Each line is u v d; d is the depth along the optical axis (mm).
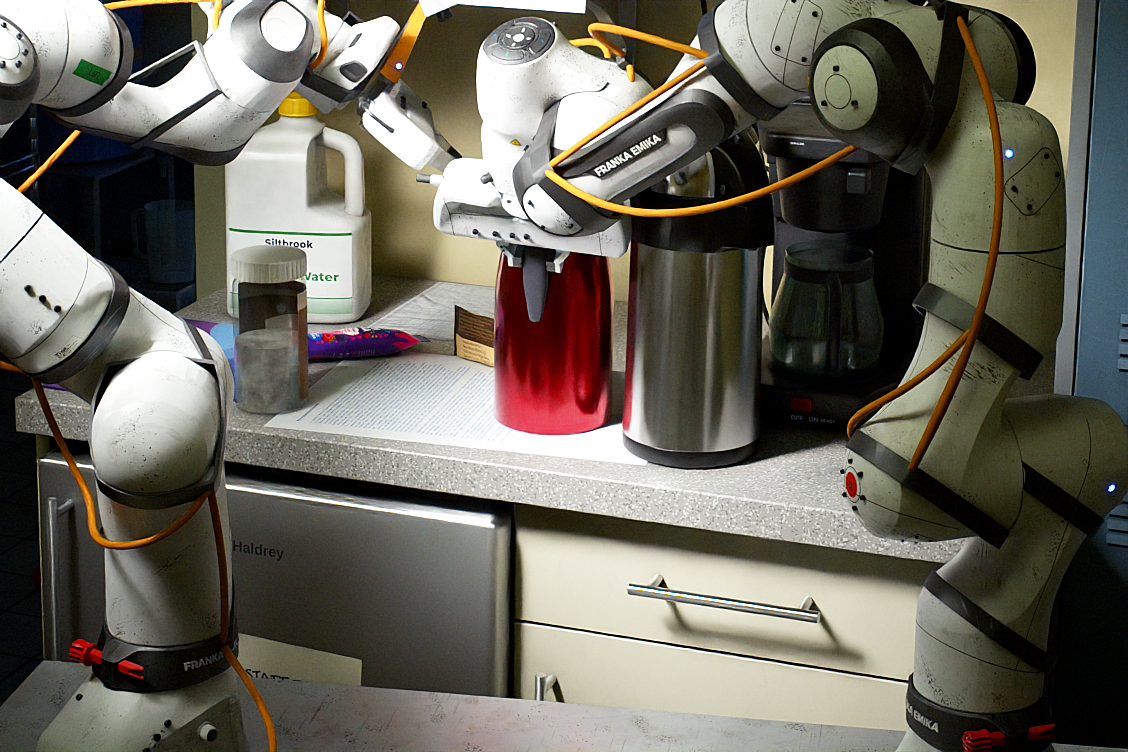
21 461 5041
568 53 2232
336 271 2896
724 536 2426
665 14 2956
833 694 2422
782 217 2602
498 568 2480
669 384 2428
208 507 2030
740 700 2457
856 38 1901
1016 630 1958
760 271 2447
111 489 1966
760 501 2363
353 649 2545
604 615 2487
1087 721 2553
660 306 2418
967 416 1907
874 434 1927
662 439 2441
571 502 2429
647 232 2413
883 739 2229
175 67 6429
